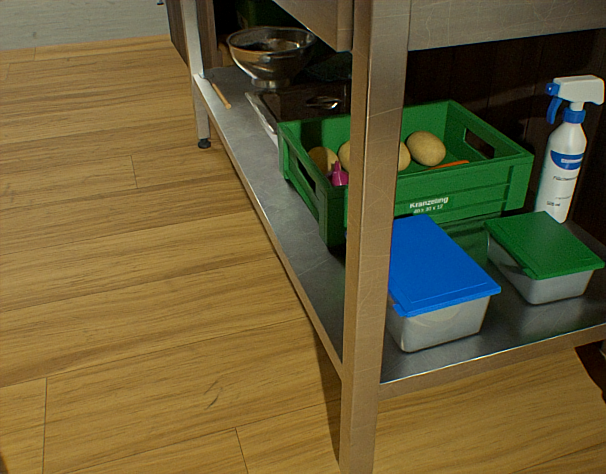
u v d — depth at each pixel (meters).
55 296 1.345
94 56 2.806
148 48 2.898
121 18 3.382
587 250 0.918
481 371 0.847
